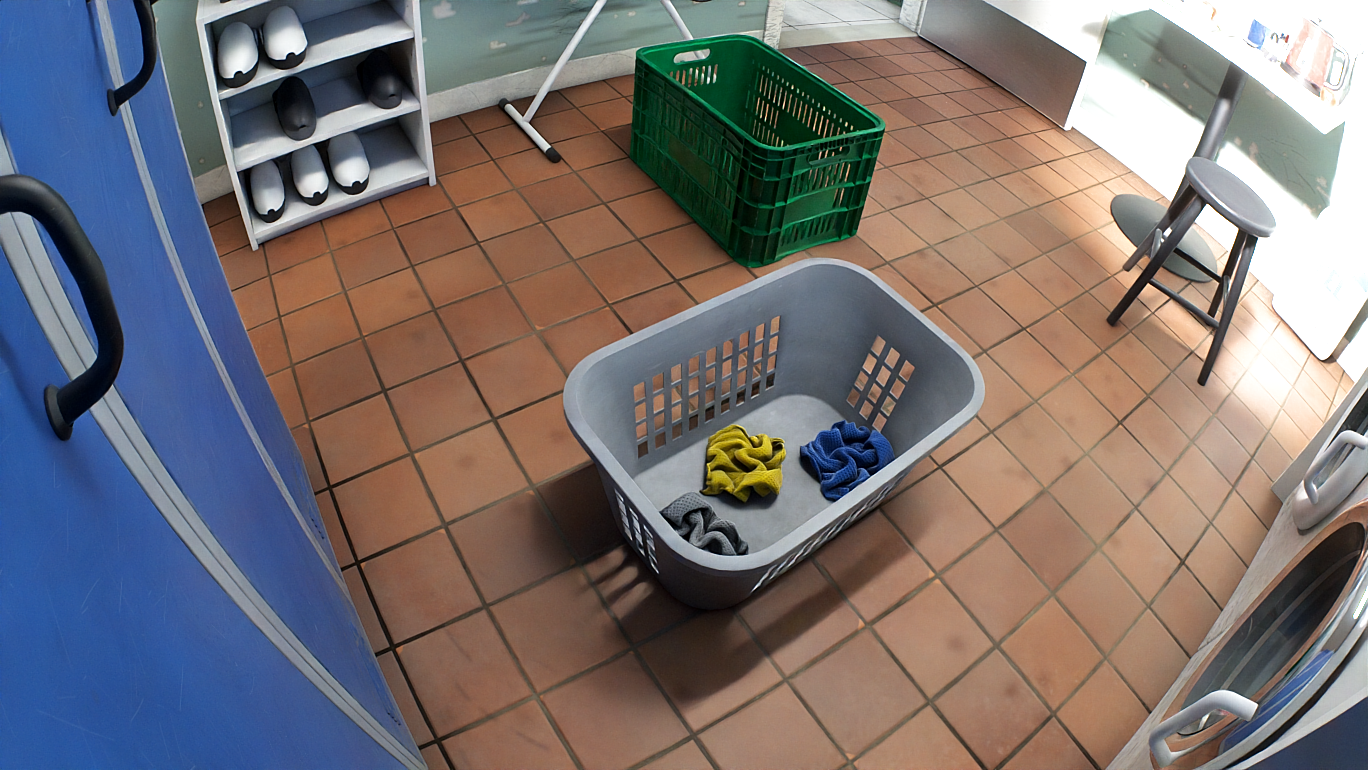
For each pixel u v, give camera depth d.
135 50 0.437
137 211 0.389
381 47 1.677
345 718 0.497
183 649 0.231
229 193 1.694
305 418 1.236
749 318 1.186
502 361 1.372
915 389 1.194
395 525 1.118
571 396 0.980
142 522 0.244
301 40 1.291
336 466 1.178
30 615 0.118
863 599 1.109
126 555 0.211
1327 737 0.292
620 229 1.668
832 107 1.643
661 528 0.860
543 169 1.815
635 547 1.112
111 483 0.222
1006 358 1.506
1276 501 1.290
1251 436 1.425
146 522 0.250
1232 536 1.220
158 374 0.354
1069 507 1.252
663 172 1.781
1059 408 1.422
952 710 0.984
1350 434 0.738
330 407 1.260
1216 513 1.260
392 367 1.338
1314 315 1.649
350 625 0.809
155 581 0.233
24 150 0.182
